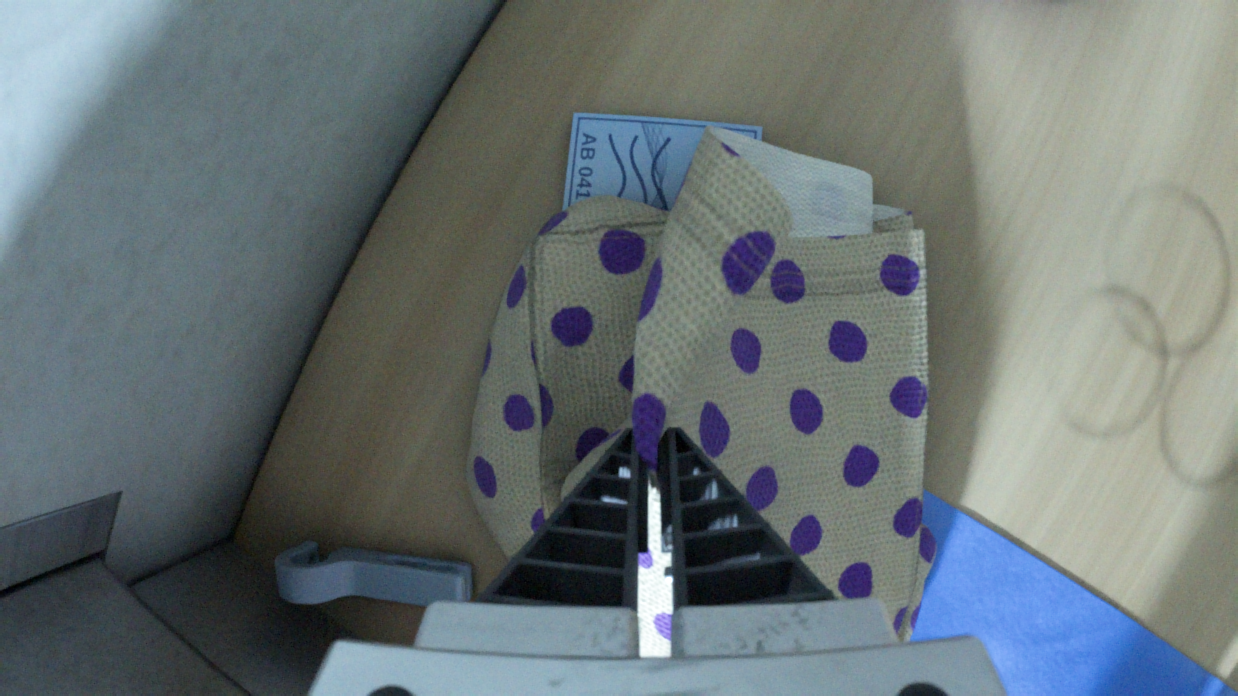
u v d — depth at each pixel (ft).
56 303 0.392
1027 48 0.693
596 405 0.691
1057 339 0.712
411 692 0.182
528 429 0.686
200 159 0.472
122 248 0.436
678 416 0.488
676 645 0.247
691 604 0.312
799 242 0.663
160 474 0.631
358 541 0.824
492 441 0.710
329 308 0.836
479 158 0.776
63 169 0.343
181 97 0.415
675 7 0.740
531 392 0.667
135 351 0.509
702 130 0.727
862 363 0.663
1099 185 0.693
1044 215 0.705
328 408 0.817
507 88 0.767
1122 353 0.702
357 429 0.814
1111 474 0.712
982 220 0.715
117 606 0.532
